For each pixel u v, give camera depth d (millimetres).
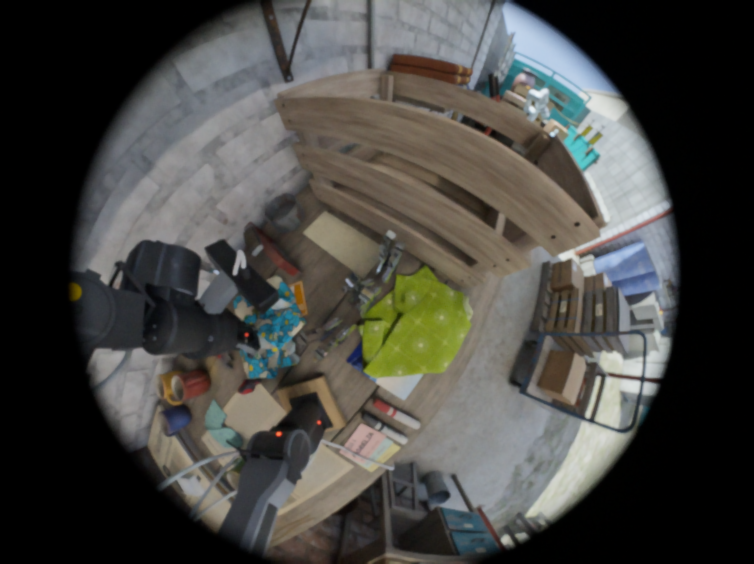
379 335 293
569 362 555
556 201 76
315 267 355
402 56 233
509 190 103
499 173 98
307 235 382
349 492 178
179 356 261
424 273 346
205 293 114
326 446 227
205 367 263
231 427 216
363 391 272
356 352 297
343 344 303
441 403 259
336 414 241
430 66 234
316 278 347
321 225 391
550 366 682
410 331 295
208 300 113
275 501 55
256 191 316
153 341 53
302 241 378
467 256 335
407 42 229
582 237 74
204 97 91
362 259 360
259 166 279
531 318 1107
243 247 380
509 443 724
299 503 151
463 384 964
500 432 781
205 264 235
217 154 180
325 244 373
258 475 74
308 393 253
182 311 80
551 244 106
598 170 976
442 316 288
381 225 318
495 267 198
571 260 926
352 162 199
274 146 276
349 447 224
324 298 333
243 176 261
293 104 136
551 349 767
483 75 835
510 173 91
